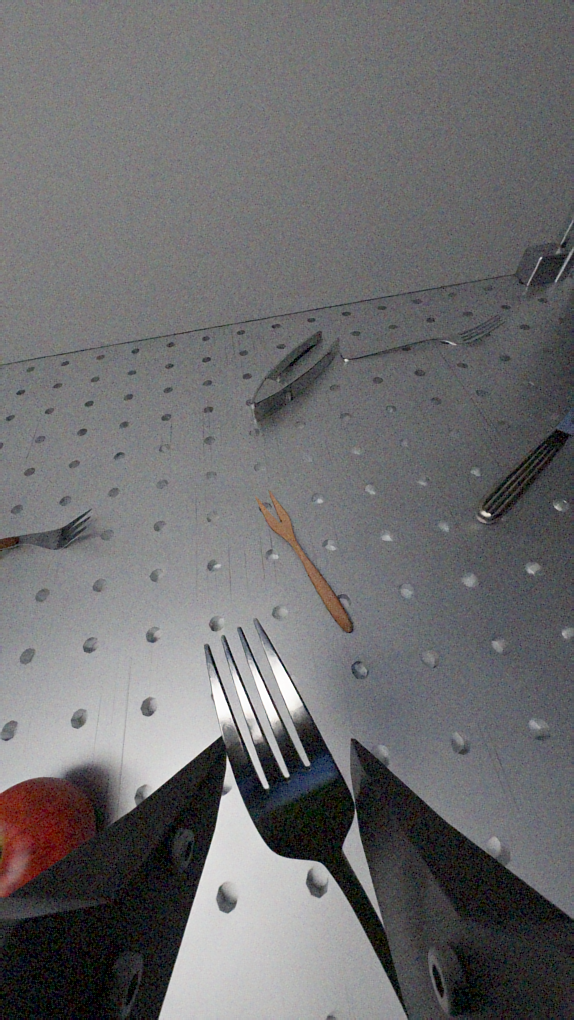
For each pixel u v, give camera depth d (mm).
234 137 345
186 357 468
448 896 51
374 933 101
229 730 95
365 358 430
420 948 59
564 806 197
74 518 341
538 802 199
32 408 441
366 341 449
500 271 493
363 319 476
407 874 63
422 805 72
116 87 309
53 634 280
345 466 343
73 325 472
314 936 180
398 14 297
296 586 282
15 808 177
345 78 323
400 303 488
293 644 258
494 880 54
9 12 271
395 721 226
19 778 229
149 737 235
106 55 294
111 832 63
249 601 279
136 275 433
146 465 369
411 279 485
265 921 184
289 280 463
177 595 287
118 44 290
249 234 414
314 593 277
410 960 62
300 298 485
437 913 54
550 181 413
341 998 168
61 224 382
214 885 194
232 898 199
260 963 177
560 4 305
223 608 278
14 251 395
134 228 394
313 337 442
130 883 53
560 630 246
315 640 258
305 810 91
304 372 391
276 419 388
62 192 360
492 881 54
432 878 55
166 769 224
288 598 277
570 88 350
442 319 458
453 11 300
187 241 411
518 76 338
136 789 220
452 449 341
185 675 254
